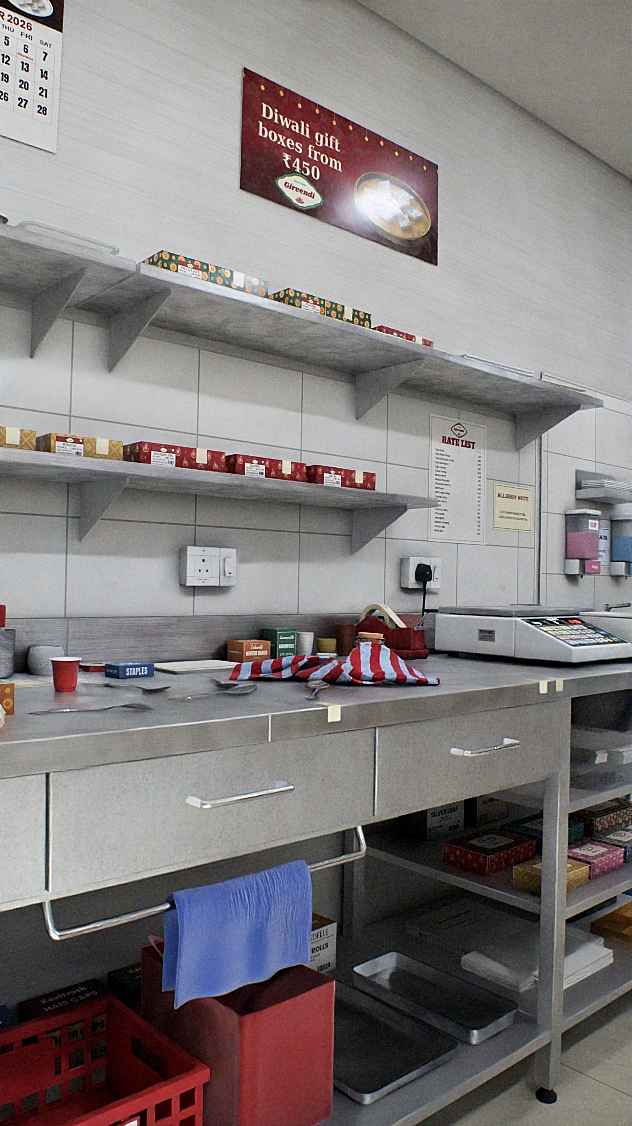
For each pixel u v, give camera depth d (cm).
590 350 294.6
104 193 171.0
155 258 157.2
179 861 108.6
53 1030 147.4
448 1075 150.5
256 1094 126.7
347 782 128.4
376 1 219.3
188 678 154.4
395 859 202.8
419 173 234.6
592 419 294.1
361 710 127.5
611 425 302.7
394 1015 168.0
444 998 179.1
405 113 231.5
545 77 251.7
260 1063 127.4
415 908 231.2
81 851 99.5
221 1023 129.9
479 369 210.5
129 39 174.4
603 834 207.3
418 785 139.1
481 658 206.5
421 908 231.2
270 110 199.3
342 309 185.6
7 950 157.4
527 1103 167.0
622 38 231.0
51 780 97.2
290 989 146.7
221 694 133.8
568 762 169.6
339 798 127.3
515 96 262.6
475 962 191.7
